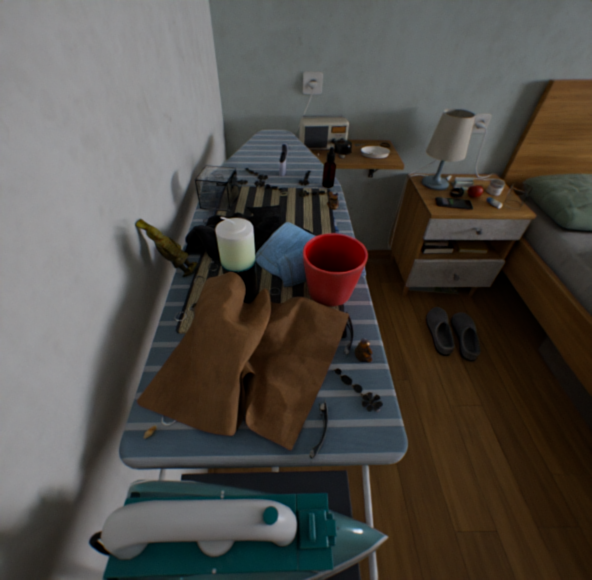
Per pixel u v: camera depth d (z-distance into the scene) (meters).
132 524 0.269
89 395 0.451
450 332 1.614
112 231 0.514
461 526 1.116
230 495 0.343
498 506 1.159
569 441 1.323
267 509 0.277
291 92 1.432
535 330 1.714
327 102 1.463
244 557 0.308
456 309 1.805
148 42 0.658
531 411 1.405
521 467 1.249
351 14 1.251
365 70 1.380
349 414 0.468
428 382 1.491
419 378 1.505
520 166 1.651
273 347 0.541
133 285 0.588
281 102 1.459
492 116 1.523
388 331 1.690
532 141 1.565
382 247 2.052
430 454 1.275
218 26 1.266
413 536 1.093
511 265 1.646
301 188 0.904
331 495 0.411
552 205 1.486
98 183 0.475
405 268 1.745
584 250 1.387
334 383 0.502
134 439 0.438
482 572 1.035
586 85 1.406
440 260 1.626
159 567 0.302
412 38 1.308
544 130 1.530
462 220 1.452
